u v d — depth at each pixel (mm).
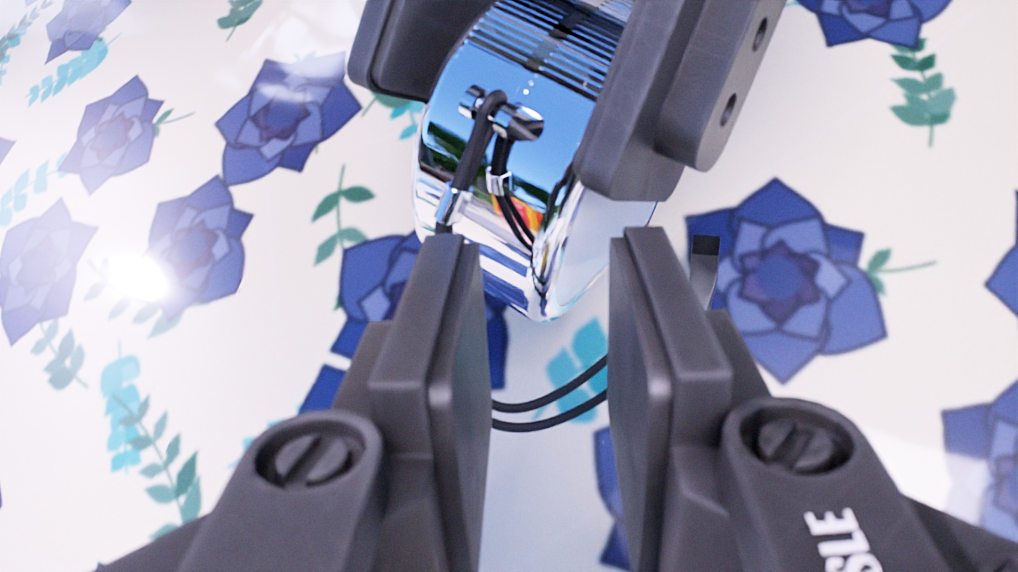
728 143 218
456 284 80
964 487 164
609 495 188
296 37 288
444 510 67
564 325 209
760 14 90
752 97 222
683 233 211
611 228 140
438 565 62
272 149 266
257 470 55
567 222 111
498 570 187
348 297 232
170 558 52
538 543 187
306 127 266
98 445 236
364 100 263
